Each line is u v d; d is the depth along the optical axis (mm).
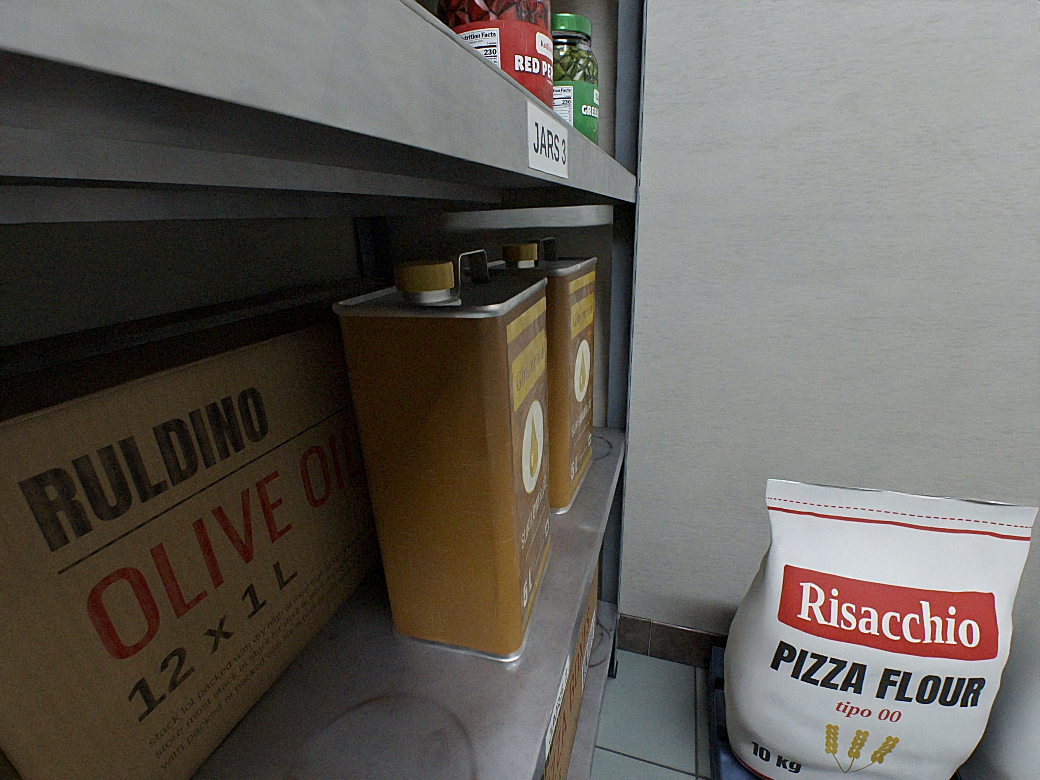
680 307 703
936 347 616
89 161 208
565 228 716
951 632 493
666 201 659
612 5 597
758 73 574
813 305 646
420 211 739
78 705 228
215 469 293
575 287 487
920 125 542
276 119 198
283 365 339
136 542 250
